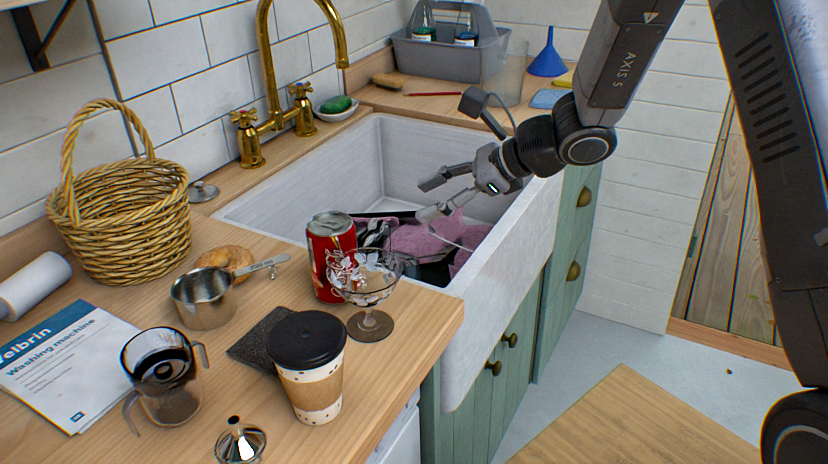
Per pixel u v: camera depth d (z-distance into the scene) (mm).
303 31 1321
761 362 1911
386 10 1628
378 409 654
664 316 1984
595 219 1936
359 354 727
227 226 992
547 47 1607
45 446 623
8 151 841
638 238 1893
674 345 1988
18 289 787
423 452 991
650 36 466
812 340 297
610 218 1907
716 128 1614
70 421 643
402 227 1386
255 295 832
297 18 1293
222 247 891
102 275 844
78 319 789
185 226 884
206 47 1095
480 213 1435
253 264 810
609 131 561
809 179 289
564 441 713
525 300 1408
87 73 917
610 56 484
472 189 653
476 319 954
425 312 791
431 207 676
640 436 716
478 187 646
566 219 1517
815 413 287
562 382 1864
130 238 803
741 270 2330
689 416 739
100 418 653
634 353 1962
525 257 1149
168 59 1025
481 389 1242
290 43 1293
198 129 1122
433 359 753
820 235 283
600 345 1999
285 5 1250
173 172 915
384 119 1446
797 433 298
